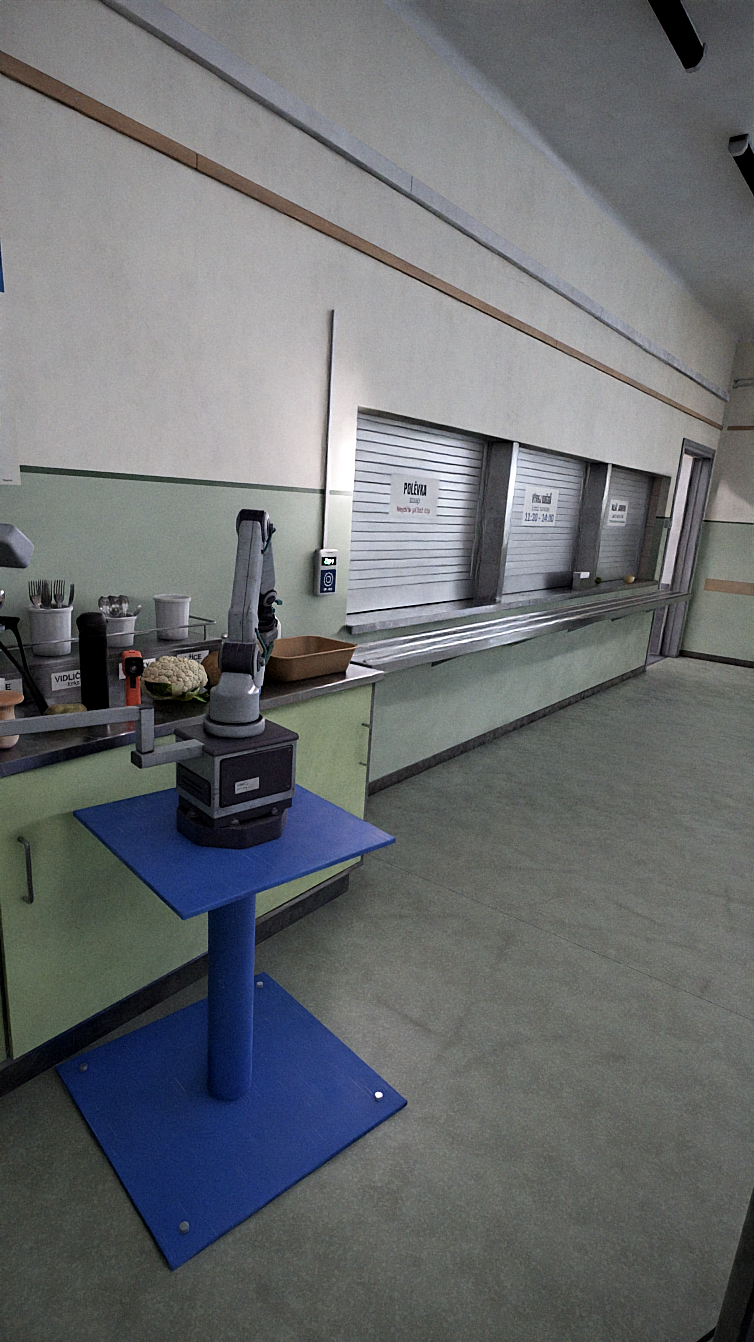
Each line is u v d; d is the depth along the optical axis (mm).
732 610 7219
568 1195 1497
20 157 1703
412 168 2774
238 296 2270
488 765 3986
